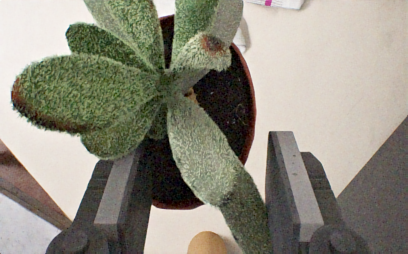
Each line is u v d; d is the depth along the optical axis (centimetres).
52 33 39.0
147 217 11.4
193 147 9.4
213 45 8.0
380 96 39.1
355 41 38.4
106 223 8.2
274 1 37.6
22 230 58.3
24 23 39.0
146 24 9.0
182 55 9.3
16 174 136.1
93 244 7.5
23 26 39.0
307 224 8.1
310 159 10.7
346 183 40.4
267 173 11.6
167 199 13.0
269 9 38.2
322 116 39.5
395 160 34.5
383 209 31.6
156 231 41.6
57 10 38.7
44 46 39.2
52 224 58.3
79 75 7.8
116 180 9.3
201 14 10.1
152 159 13.0
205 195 8.6
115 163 9.9
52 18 38.8
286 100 39.4
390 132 39.5
